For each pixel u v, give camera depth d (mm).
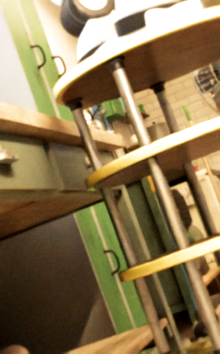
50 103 3449
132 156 1839
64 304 3174
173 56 2060
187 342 3975
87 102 2234
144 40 1813
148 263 1859
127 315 3377
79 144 2510
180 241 1824
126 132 7597
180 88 8119
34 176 1940
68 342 3168
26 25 3542
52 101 3492
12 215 2285
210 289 6058
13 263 3220
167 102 2330
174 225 1827
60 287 3178
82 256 3162
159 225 4204
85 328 3155
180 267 3931
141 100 8199
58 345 3176
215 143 2078
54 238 3186
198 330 3719
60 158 2215
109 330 3135
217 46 2133
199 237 6414
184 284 4172
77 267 3165
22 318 3208
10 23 3305
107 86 2125
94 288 3150
